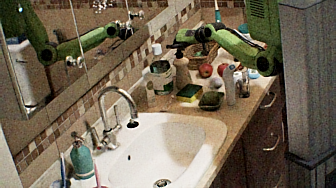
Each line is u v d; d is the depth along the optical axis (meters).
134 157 1.964
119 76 2.144
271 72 1.780
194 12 2.746
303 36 1.366
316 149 1.538
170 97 2.222
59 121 1.810
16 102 1.423
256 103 2.119
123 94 1.784
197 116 2.042
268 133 2.395
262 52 1.793
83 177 1.762
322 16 1.384
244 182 2.145
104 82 2.048
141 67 2.296
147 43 2.331
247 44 1.891
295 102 1.492
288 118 1.545
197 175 1.706
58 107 1.801
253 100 2.134
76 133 1.719
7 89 1.414
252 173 2.222
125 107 2.164
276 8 1.446
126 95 1.784
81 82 1.913
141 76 2.301
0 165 1.346
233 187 2.022
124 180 1.897
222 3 2.754
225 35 1.938
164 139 2.067
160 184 1.921
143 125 2.041
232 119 2.028
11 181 1.386
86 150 1.745
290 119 1.539
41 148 1.729
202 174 1.723
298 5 1.351
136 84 2.257
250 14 1.544
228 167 1.965
